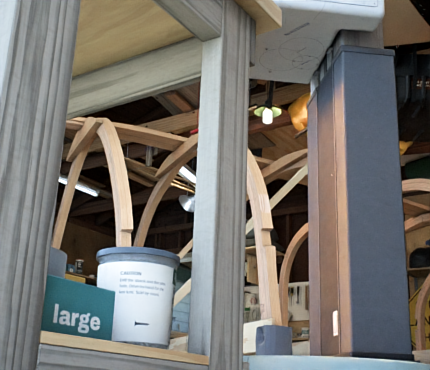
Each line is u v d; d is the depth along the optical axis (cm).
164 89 120.4
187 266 1035.7
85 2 110.3
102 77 130.0
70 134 625.0
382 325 119.7
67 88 71.5
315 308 142.8
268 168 408.2
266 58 151.5
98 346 69.5
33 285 63.4
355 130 132.1
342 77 136.1
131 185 853.6
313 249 148.2
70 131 618.2
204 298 89.6
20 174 64.1
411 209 460.5
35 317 63.0
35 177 65.7
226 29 104.3
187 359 82.3
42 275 64.5
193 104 563.2
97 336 76.7
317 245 145.1
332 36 141.7
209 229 92.7
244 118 104.8
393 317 120.5
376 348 118.1
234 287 94.4
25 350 61.4
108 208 810.2
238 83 104.9
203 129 98.9
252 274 754.0
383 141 132.2
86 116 689.7
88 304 76.2
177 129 570.6
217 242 92.4
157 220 901.3
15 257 62.0
